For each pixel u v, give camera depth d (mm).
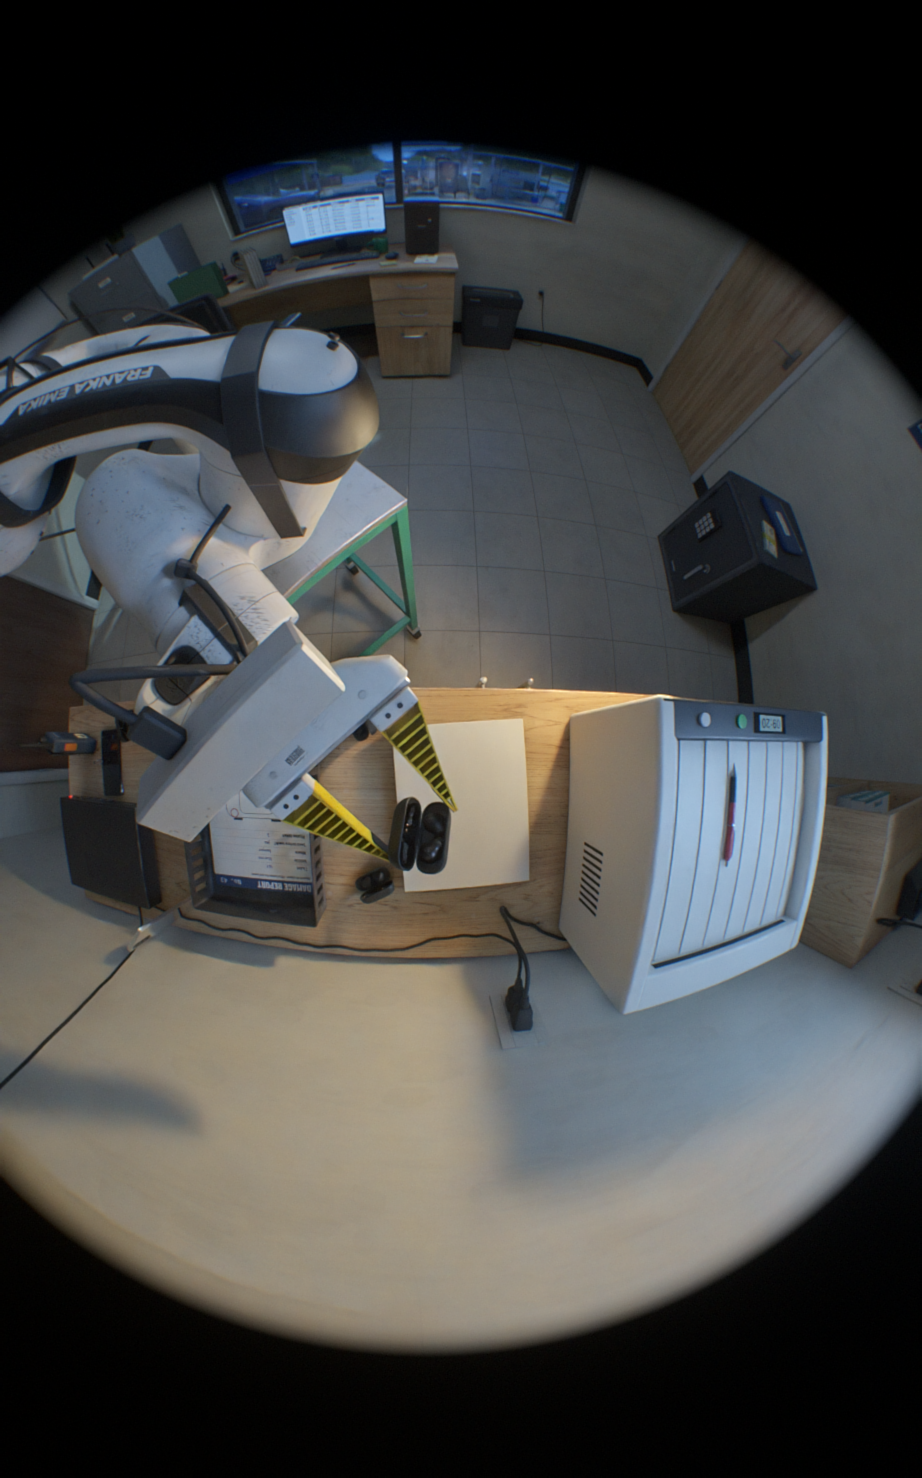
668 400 1165
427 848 264
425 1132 217
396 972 525
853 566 518
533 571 1275
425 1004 441
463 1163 177
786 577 739
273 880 537
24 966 267
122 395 59
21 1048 128
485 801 523
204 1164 127
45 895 510
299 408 95
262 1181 130
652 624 1275
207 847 540
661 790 302
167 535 130
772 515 695
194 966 458
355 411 111
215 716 92
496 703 545
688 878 331
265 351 75
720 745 331
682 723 301
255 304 783
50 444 55
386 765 545
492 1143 199
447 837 272
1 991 185
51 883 577
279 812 228
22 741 887
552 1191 130
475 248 579
